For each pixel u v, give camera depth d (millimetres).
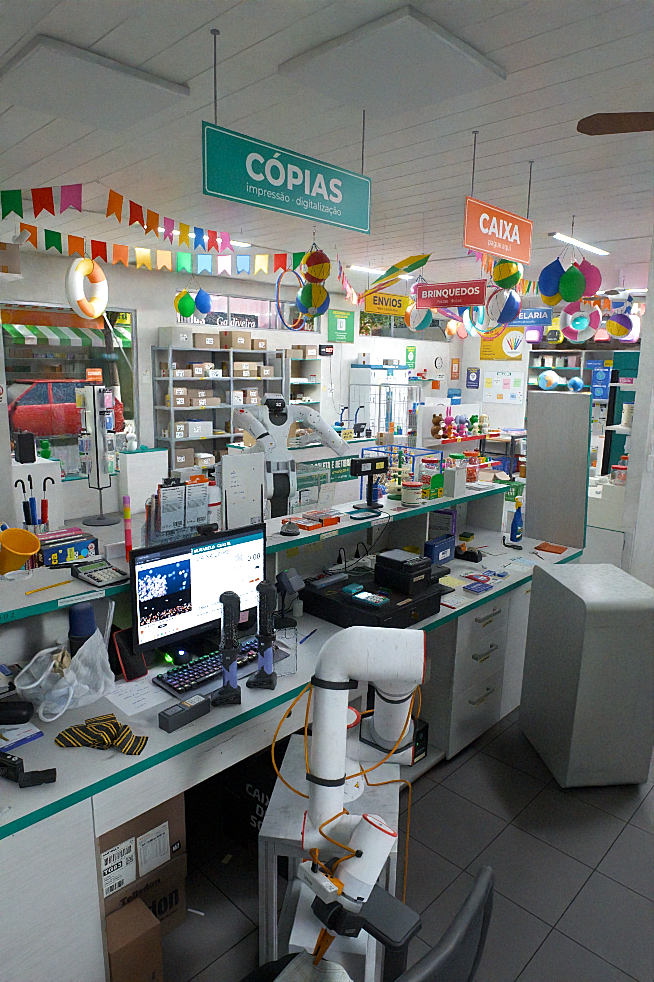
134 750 1618
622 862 2268
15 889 1400
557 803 2584
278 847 1518
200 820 2454
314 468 4883
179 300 6783
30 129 3006
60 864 1473
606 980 1814
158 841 1868
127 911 1773
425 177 3701
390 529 3443
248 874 2194
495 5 1900
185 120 2882
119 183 3930
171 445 7600
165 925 1936
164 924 1933
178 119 2871
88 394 6670
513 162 3385
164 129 2998
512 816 2505
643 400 4036
